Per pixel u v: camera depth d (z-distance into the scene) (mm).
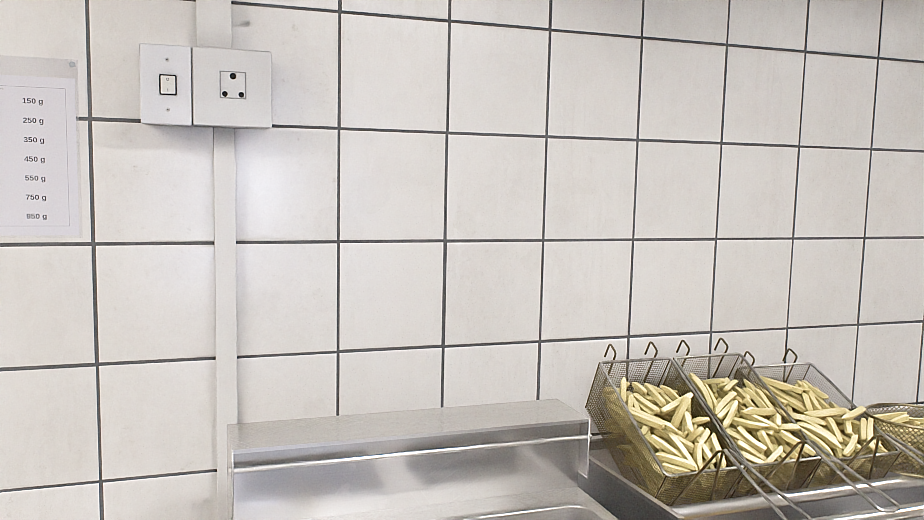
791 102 1743
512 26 1520
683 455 1422
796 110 1750
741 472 1434
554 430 1359
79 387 1341
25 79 1264
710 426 1518
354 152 1447
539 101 1553
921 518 1951
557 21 1546
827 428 1609
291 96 1401
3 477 1318
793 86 1740
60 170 1294
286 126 1405
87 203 1314
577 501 1315
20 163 1275
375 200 1469
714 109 1682
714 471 1402
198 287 1385
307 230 1435
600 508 1289
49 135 1284
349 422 1294
